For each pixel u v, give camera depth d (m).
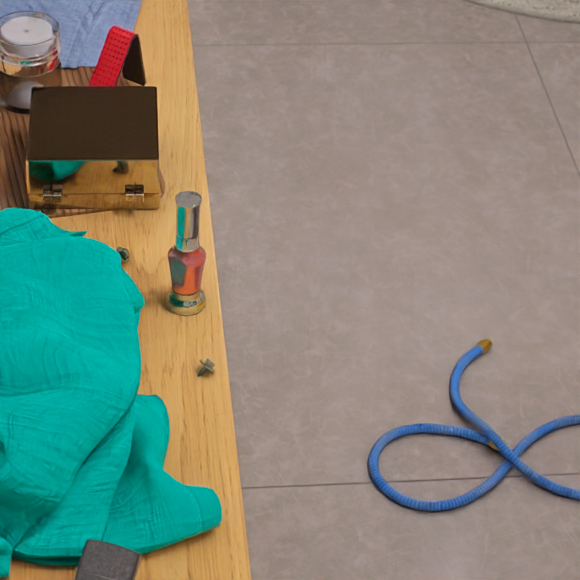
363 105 3.141
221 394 1.255
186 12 1.681
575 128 3.122
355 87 3.188
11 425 1.098
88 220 1.410
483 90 3.205
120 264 1.236
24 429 1.099
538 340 2.650
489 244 2.835
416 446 2.453
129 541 1.123
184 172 1.470
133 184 1.403
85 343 1.182
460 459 2.437
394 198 2.921
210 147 3.009
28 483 1.083
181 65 1.604
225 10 3.383
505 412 2.519
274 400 2.512
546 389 2.563
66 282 1.214
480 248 2.825
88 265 1.222
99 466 1.129
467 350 2.623
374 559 2.281
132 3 1.684
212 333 1.308
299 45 3.294
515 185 2.970
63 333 1.177
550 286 2.757
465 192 2.946
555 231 2.873
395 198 2.921
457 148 3.049
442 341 2.636
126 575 1.074
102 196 1.408
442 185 2.958
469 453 2.448
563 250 2.833
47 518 1.117
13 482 1.076
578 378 2.586
